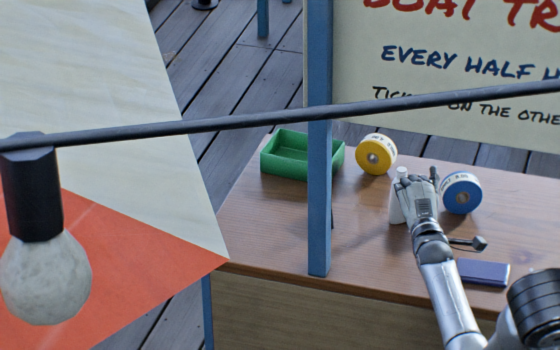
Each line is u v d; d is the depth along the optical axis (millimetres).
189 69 5202
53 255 527
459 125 2439
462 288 2444
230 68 5203
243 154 4662
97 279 792
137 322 3876
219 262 816
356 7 2373
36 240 521
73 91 976
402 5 2342
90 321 773
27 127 894
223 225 2847
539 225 2832
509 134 2416
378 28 2383
